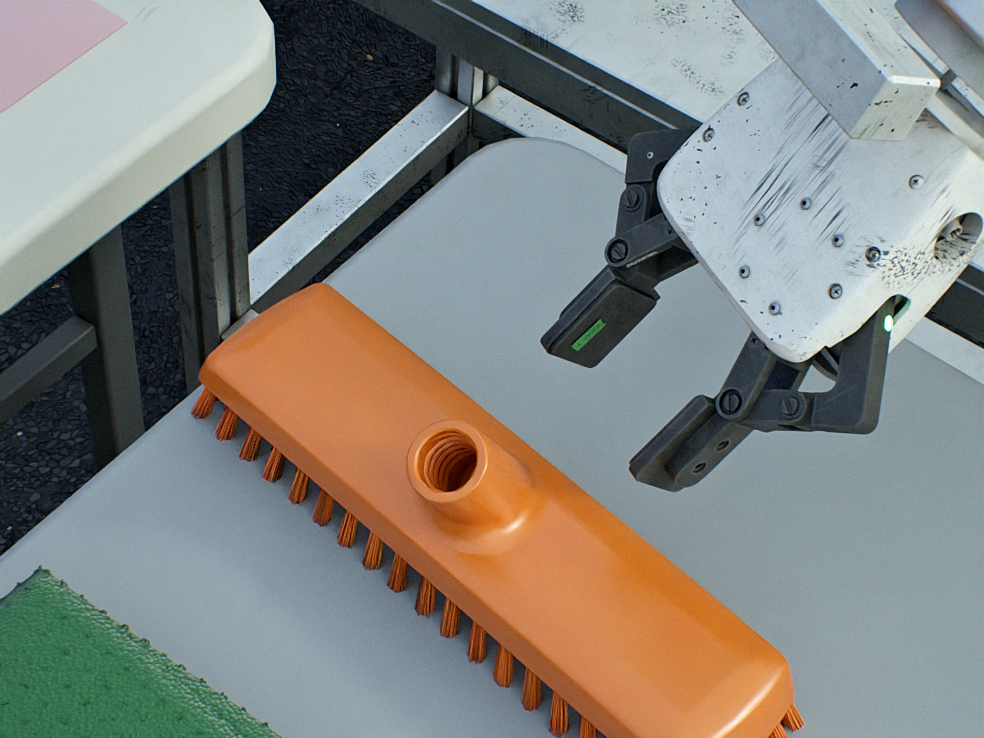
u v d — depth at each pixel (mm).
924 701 835
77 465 1800
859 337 770
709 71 1253
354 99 2086
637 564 814
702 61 1258
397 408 854
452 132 1886
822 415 772
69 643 781
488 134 1900
